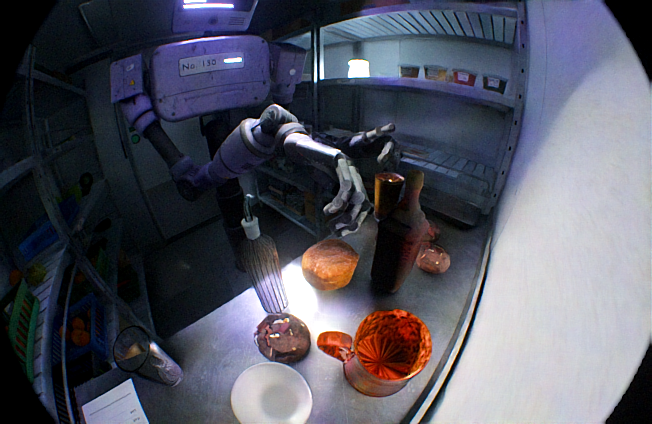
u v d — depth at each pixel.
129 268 1.071
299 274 0.449
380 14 0.608
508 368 0.099
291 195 2.014
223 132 0.774
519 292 0.169
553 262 0.115
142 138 1.242
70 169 0.693
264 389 0.225
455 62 0.802
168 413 0.148
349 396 0.228
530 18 0.206
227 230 0.991
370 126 1.407
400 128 1.251
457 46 0.741
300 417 0.184
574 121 0.103
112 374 0.152
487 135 0.871
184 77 0.512
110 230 0.984
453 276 0.426
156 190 1.520
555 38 0.101
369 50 1.114
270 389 0.227
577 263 0.074
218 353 0.273
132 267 1.078
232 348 0.287
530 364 0.073
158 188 1.531
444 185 1.193
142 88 0.416
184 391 0.195
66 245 0.311
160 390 0.178
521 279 0.181
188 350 0.264
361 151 0.744
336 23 0.761
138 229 1.403
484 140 0.895
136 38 0.692
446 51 0.801
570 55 0.074
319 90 1.040
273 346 0.273
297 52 0.695
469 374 0.166
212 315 0.339
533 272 0.154
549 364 0.053
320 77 0.996
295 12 1.216
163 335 0.914
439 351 0.278
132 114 0.443
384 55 1.068
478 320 0.271
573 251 0.085
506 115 0.741
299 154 0.451
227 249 1.309
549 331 0.075
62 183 0.640
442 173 0.774
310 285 0.423
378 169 1.521
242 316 0.347
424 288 0.405
